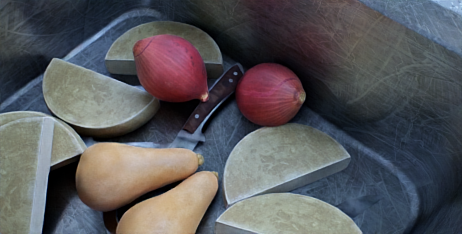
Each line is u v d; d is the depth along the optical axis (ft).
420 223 1.429
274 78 1.487
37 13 1.609
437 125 1.342
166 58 1.480
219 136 1.643
